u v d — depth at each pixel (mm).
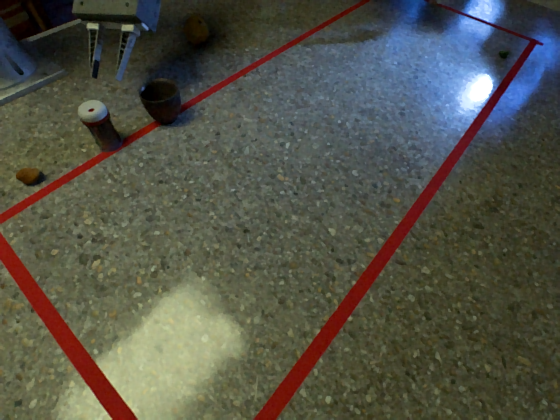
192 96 693
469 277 473
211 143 612
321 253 487
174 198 534
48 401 361
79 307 424
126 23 537
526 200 563
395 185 571
